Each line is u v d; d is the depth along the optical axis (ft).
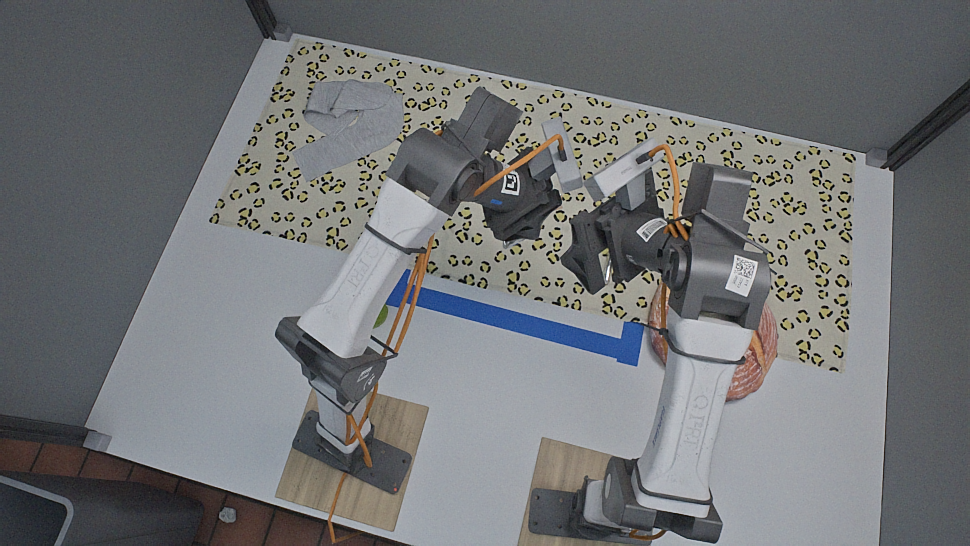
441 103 4.093
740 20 3.204
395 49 4.208
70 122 2.810
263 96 4.138
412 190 2.104
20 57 2.467
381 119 4.030
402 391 3.441
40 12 2.506
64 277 3.002
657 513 1.951
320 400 2.476
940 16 2.843
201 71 3.699
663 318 2.216
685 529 1.802
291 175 3.921
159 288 3.670
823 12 3.013
